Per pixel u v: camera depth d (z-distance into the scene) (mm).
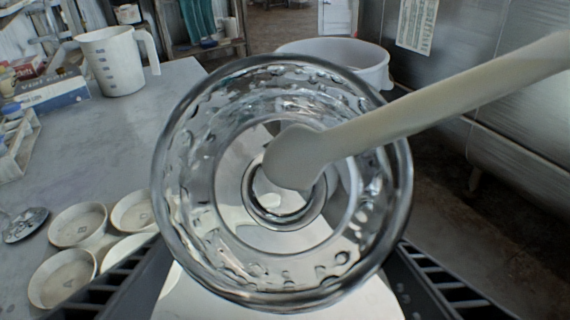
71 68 701
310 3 6305
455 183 1668
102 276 84
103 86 667
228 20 3191
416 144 1992
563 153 922
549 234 1331
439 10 1192
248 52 3317
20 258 326
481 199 1554
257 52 3752
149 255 97
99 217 369
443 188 1643
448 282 86
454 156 1864
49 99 631
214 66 3441
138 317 85
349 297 275
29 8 1161
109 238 344
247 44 3264
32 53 1251
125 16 2690
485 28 1043
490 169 1240
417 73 1409
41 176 454
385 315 259
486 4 1009
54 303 275
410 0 1304
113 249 312
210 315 269
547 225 1374
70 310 70
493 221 1430
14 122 523
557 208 1006
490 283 1173
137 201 387
